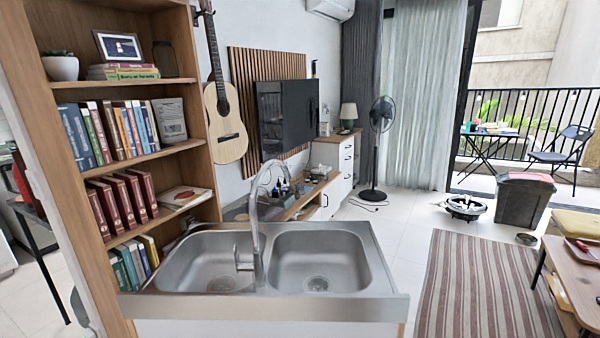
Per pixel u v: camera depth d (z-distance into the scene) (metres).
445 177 3.220
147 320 0.783
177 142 1.306
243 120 1.910
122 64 0.997
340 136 2.960
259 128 1.844
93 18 1.076
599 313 1.180
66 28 1.008
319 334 0.766
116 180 1.058
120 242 1.047
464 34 2.849
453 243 2.381
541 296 1.791
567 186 3.417
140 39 1.242
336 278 1.040
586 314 1.178
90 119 0.922
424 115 3.084
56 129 0.827
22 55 0.780
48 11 0.959
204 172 1.429
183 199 1.326
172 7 1.164
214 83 1.494
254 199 0.752
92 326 1.299
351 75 3.333
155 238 1.453
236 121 1.672
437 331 1.582
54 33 0.981
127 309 0.757
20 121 0.947
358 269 1.046
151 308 0.751
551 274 1.769
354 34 3.146
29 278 2.192
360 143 3.430
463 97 2.945
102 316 1.247
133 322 0.788
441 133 3.189
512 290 1.849
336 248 1.144
